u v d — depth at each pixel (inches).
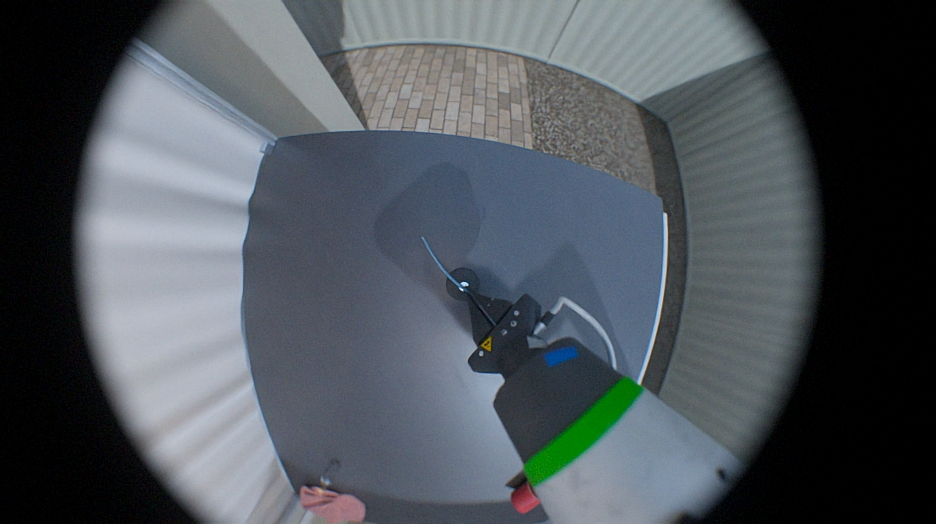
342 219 13.02
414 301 12.76
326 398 11.99
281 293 12.54
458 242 13.06
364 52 52.25
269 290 12.52
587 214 13.38
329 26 38.93
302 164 13.25
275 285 12.56
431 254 12.73
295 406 11.76
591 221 13.35
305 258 12.78
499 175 13.41
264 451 9.58
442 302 12.79
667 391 40.78
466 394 12.34
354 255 12.88
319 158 13.30
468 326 12.71
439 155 13.43
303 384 12.01
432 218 13.13
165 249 5.12
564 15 31.11
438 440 11.94
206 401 5.95
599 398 2.35
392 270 12.87
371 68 51.50
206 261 8.64
